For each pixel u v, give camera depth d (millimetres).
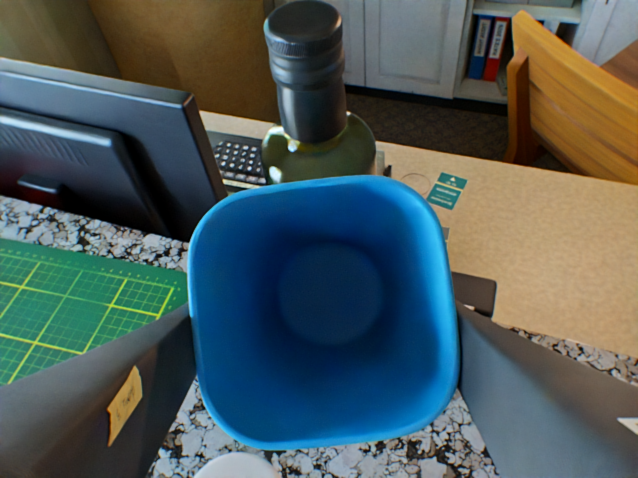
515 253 845
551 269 820
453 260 847
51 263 513
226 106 1775
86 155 588
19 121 589
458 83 2068
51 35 1689
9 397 75
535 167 1983
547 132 1508
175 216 670
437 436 382
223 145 1043
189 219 663
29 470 59
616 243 840
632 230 853
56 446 64
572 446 68
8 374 442
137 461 89
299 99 223
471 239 870
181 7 1474
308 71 210
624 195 899
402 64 2064
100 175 612
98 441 74
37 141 602
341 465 376
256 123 1108
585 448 65
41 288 495
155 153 573
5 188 742
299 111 227
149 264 505
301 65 207
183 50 1574
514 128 1579
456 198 927
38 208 567
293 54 204
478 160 982
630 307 768
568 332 752
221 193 608
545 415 76
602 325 755
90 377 83
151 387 96
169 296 476
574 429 69
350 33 2035
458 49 1932
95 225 544
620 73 1643
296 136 240
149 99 506
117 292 484
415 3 1851
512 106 1507
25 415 70
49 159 627
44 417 69
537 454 78
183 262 503
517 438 86
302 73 211
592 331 750
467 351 116
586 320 762
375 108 2286
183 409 412
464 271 832
